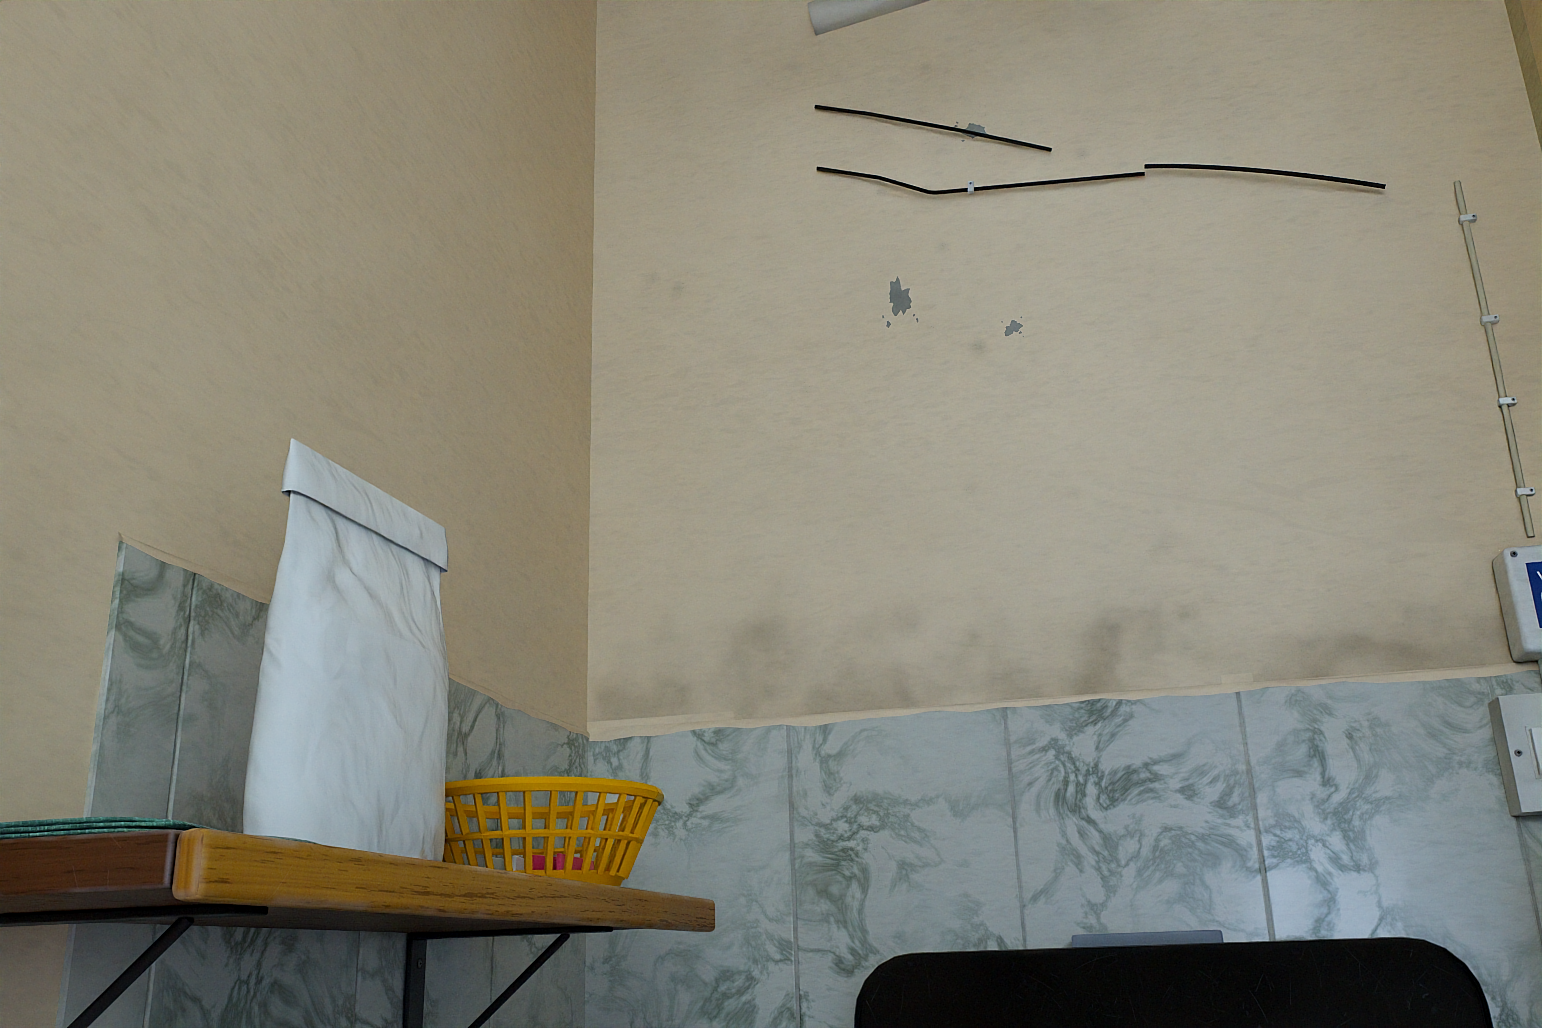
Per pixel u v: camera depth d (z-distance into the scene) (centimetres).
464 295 112.9
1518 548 110.7
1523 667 111.3
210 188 79.7
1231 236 129.4
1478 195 124.8
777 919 119.7
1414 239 125.0
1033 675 121.2
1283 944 104.5
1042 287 132.5
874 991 110.1
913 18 145.8
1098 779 116.8
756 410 136.0
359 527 72.8
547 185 134.9
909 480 129.7
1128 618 120.7
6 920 54.3
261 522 81.2
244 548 79.3
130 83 73.5
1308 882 110.3
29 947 60.5
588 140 148.9
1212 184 131.5
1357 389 122.0
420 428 102.7
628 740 128.1
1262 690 115.7
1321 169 129.2
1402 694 113.0
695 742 126.5
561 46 143.3
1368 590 116.5
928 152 140.3
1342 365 123.0
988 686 121.8
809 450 133.2
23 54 65.9
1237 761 114.5
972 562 125.7
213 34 81.6
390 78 103.8
